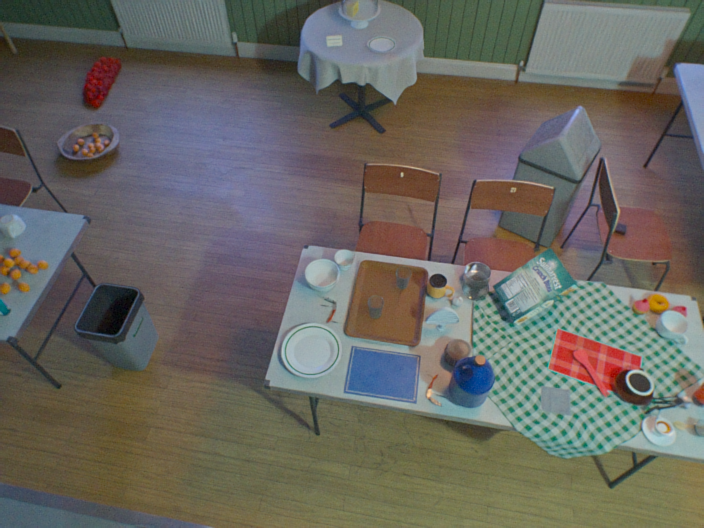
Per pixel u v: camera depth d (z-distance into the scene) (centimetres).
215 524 261.8
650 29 403.5
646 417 212.1
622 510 260.5
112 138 426.2
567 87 457.9
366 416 291.8
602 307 242.5
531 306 229.2
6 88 479.1
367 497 267.2
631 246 299.4
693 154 405.4
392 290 250.6
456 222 371.9
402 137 425.8
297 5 450.0
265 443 284.6
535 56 437.2
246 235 370.1
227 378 307.3
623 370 220.4
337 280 247.9
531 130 426.5
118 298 301.3
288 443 284.3
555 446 212.2
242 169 409.1
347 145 422.0
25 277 261.4
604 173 287.2
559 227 345.9
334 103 453.7
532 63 442.3
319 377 226.1
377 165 290.4
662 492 264.9
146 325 303.4
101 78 462.5
